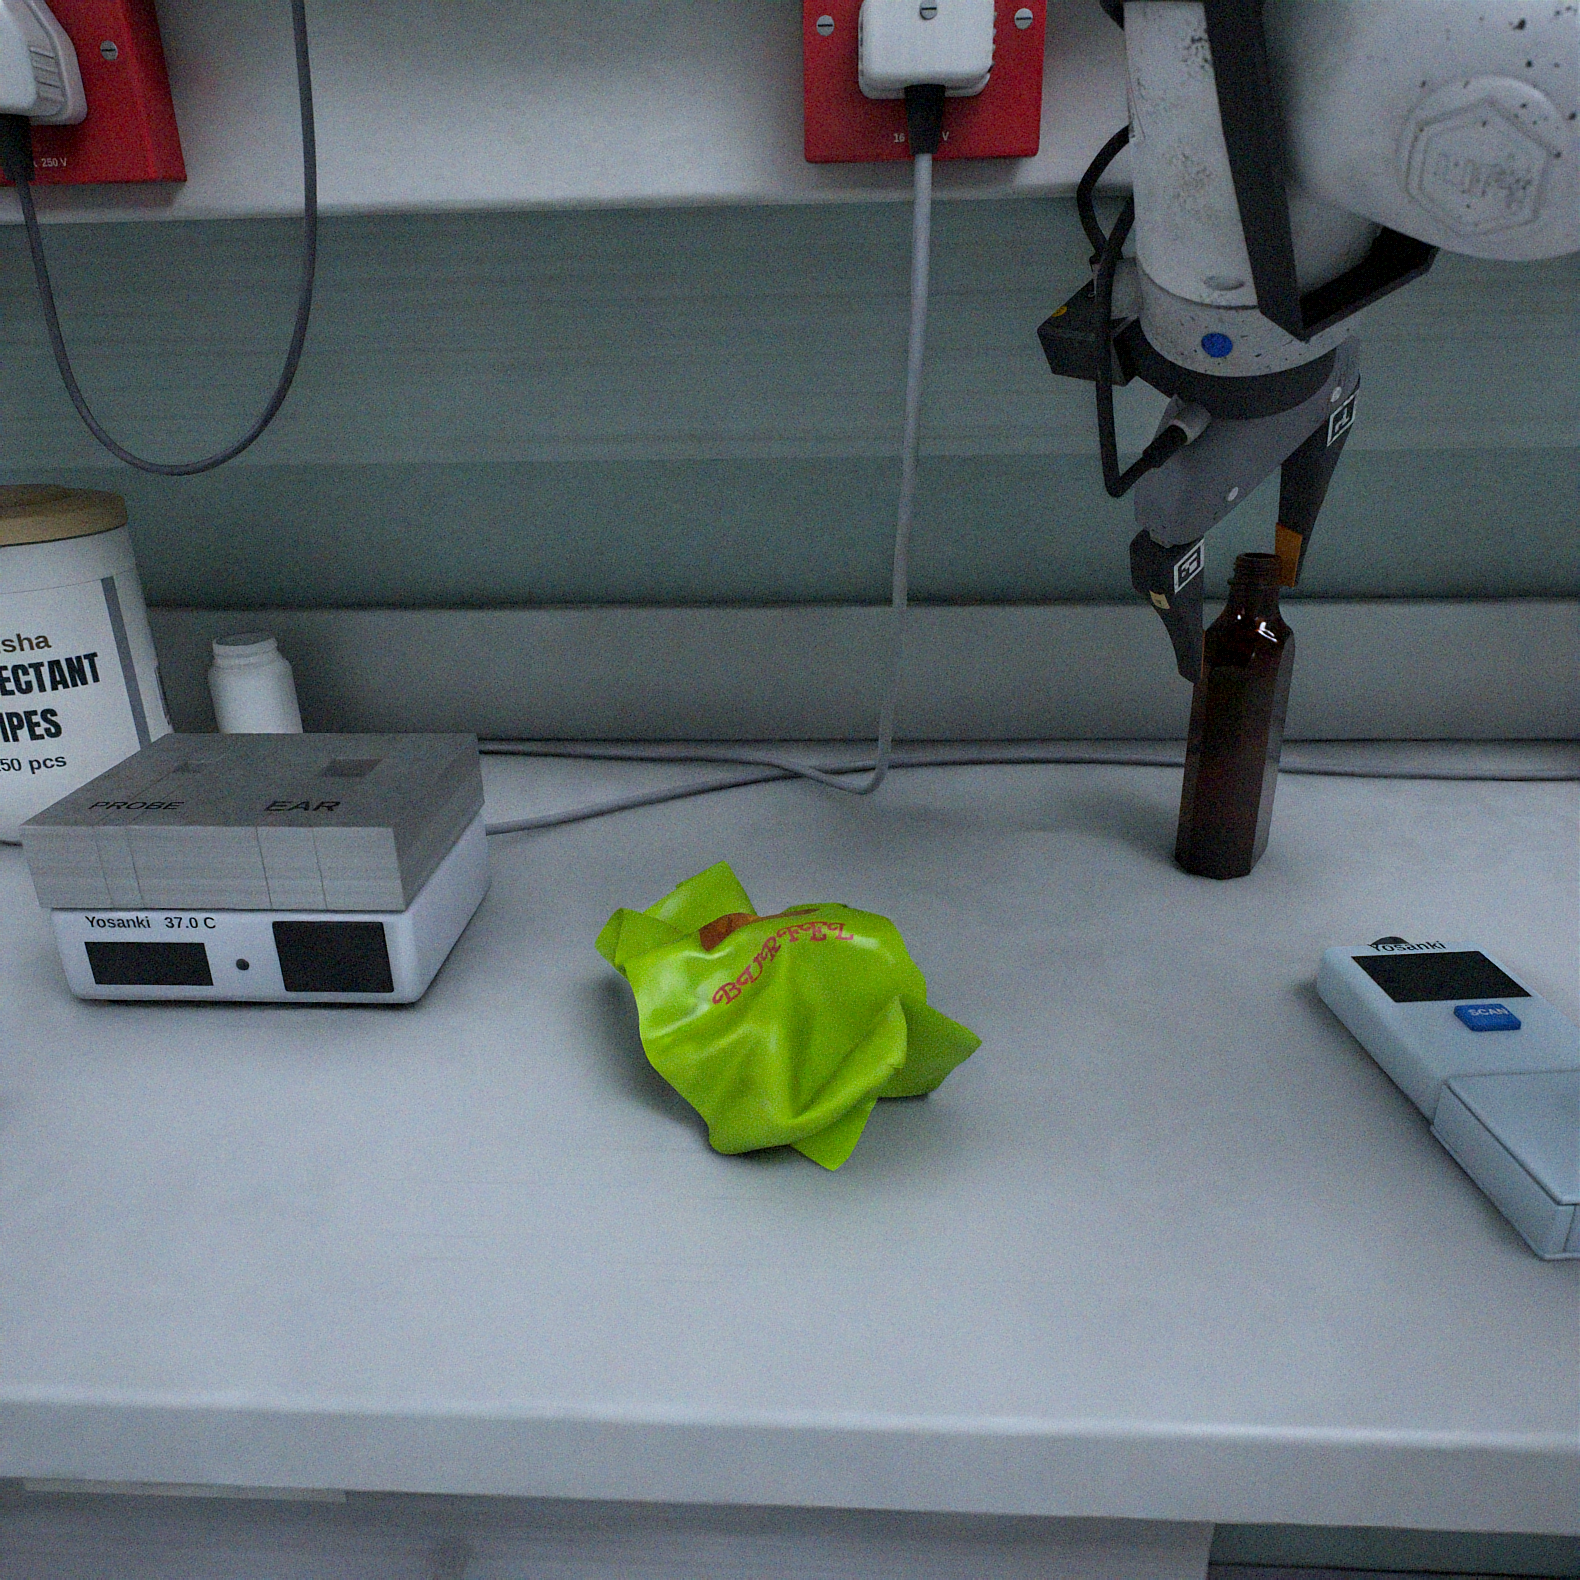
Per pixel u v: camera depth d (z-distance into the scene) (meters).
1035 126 0.423
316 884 0.470
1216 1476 0.309
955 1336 0.334
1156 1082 0.440
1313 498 0.521
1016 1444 0.309
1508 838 0.630
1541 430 0.714
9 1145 0.419
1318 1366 0.322
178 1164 0.408
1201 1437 0.305
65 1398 0.322
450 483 0.761
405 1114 0.431
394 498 0.767
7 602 0.607
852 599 0.775
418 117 0.457
